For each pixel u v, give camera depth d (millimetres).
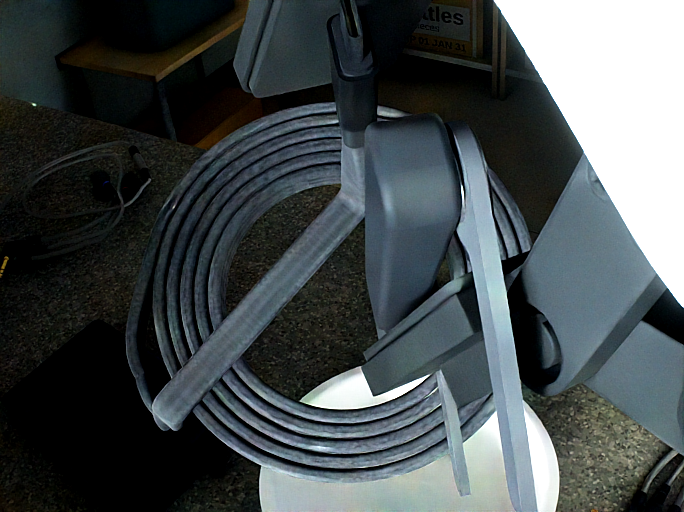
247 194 189
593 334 67
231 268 452
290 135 193
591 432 341
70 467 324
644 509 305
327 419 173
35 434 336
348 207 179
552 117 2259
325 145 192
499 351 73
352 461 170
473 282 86
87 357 372
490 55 2349
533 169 2058
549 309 73
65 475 345
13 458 354
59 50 1873
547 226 69
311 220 481
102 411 344
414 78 2509
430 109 2344
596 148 51
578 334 70
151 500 326
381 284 99
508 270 88
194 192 189
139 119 2232
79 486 340
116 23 1800
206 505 329
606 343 68
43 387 358
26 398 353
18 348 414
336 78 116
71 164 530
